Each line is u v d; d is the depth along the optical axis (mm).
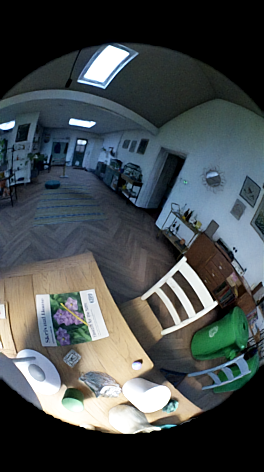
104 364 220
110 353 262
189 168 1923
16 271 316
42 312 271
